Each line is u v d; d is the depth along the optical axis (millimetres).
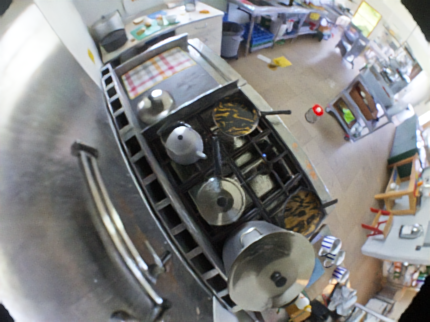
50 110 217
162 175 639
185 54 915
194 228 573
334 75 2019
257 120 734
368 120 1170
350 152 1641
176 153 634
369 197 1452
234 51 1798
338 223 1414
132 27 1111
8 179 74
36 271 58
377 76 860
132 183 528
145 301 191
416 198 542
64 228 148
